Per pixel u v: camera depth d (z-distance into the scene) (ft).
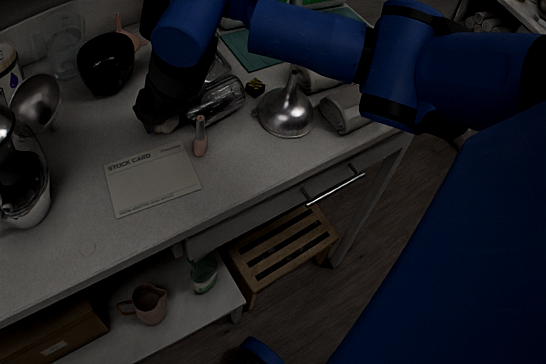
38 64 2.383
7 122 1.331
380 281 5.163
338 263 5.076
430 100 1.147
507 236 0.240
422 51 1.156
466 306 0.215
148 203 1.919
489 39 0.889
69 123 2.126
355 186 6.014
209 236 2.213
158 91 1.747
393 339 0.233
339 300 4.926
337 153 2.311
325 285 5.019
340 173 2.698
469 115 0.985
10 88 1.996
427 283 0.259
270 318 4.658
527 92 0.727
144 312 3.357
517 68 0.756
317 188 2.645
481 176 0.325
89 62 2.285
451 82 1.007
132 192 1.938
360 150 2.464
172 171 2.051
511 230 0.241
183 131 2.222
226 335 4.448
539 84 0.577
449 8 5.467
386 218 5.769
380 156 2.944
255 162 2.177
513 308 0.187
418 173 6.395
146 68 2.485
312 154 2.275
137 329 3.584
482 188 0.309
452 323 0.212
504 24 5.524
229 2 1.495
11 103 1.763
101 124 2.159
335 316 4.793
